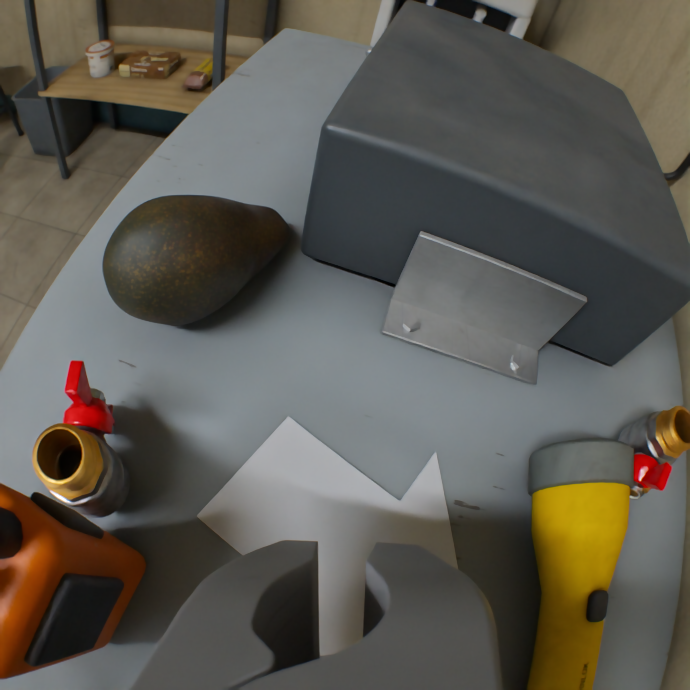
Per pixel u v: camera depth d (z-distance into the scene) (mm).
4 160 1461
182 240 196
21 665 79
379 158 200
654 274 201
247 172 316
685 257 203
